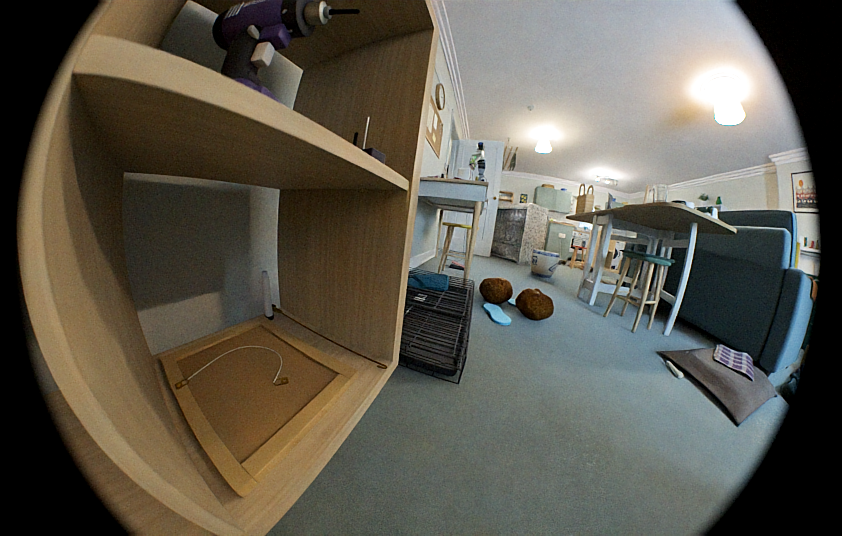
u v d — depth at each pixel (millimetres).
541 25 922
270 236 444
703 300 509
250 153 126
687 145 1174
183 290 240
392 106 286
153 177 158
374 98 296
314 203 367
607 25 603
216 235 305
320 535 90
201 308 279
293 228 399
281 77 337
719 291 387
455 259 2406
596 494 115
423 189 1261
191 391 138
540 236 2710
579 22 724
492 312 894
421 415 342
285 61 325
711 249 484
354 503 151
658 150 1718
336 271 364
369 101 300
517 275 1888
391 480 199
